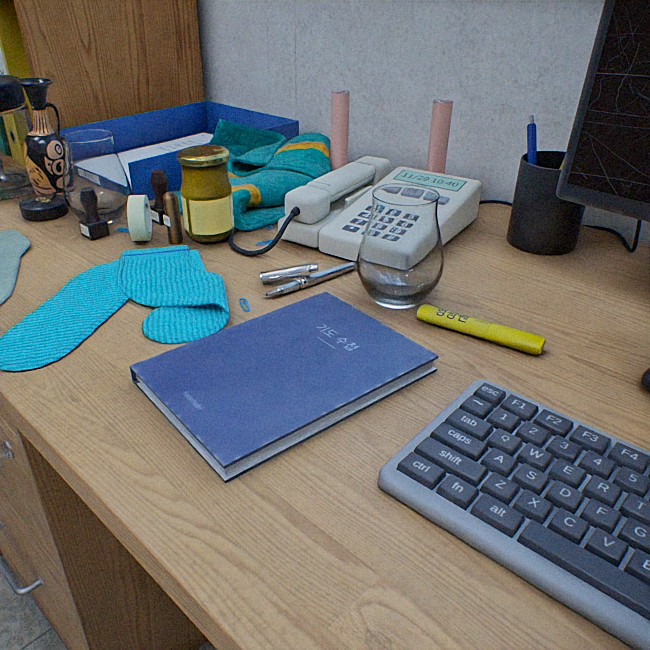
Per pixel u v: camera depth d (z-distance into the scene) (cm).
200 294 61.3
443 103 78.5
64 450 44.0
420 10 85.6
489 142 85.6
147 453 43.7
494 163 86.2
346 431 45.4
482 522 36.3
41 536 80.5
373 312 60.4
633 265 68.7
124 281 64.9
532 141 70.0
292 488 40.6
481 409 43.7
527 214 70.0
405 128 94.7
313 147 88.8
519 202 70.6
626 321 58.4
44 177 86.7
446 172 92.4
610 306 60.9
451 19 82.8
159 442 44.6
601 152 54.4
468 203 74.9
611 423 45.9
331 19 96.9
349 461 42.7
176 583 35.1
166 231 78.6
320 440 44.6
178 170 90.1
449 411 44.5
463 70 84.3
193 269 67.3
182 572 35.2
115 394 49.6
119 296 62.8
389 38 90.8
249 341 53.1
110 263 69.6
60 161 86.8
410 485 39.0
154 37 112.3
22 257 72.3
